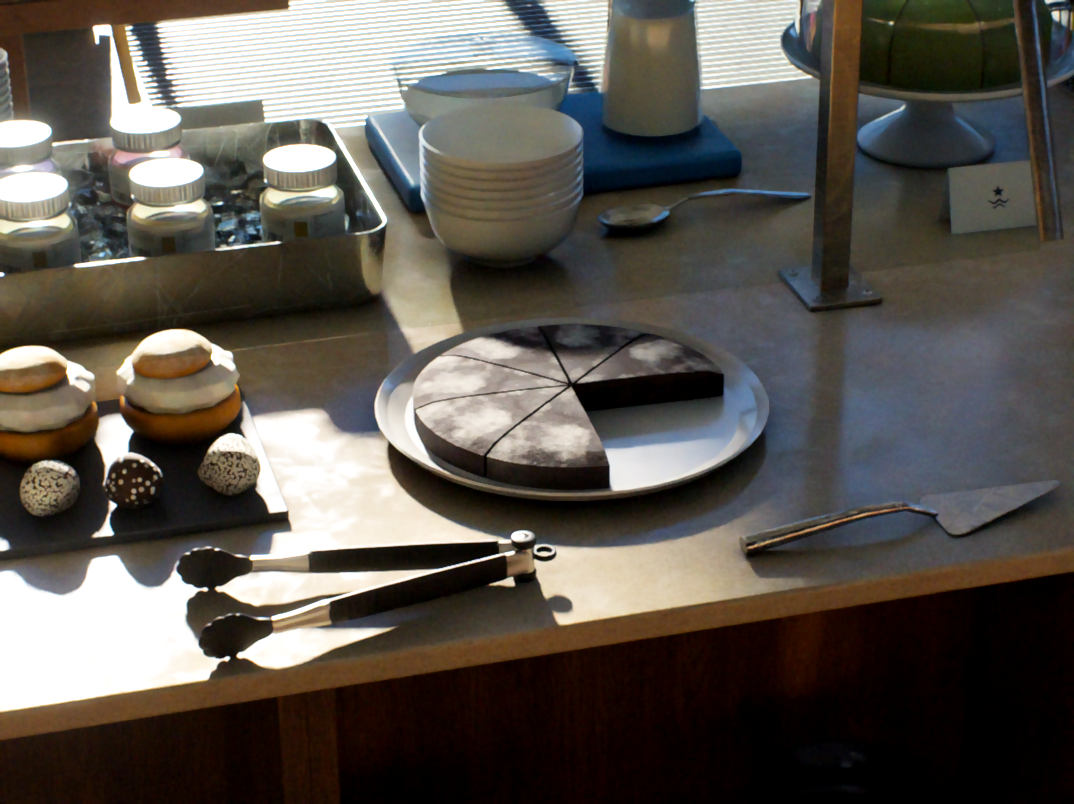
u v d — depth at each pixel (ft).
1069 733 6.161
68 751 6.088
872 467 5.725
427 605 5.211
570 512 5.553
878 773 6.386
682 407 5.961
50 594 5.264
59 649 5.074
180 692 4.956
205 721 6.155
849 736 6.713
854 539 5.436
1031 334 6.342
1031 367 6.175
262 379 6.157
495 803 6.497
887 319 6.430
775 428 5.900
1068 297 6.539
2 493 5.608
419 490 5.649
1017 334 6.343
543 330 6.176
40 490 5.460
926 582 5.329
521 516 5.539
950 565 5.337
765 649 6.514
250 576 5.322
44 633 5.128
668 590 5.255
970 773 6.802
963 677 6.730
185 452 5.773
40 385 5.664
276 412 5.998
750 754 6.650
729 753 6.630
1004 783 6.587
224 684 4.976
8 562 5.383
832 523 5.410
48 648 5.077
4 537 5.433
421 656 5.070
